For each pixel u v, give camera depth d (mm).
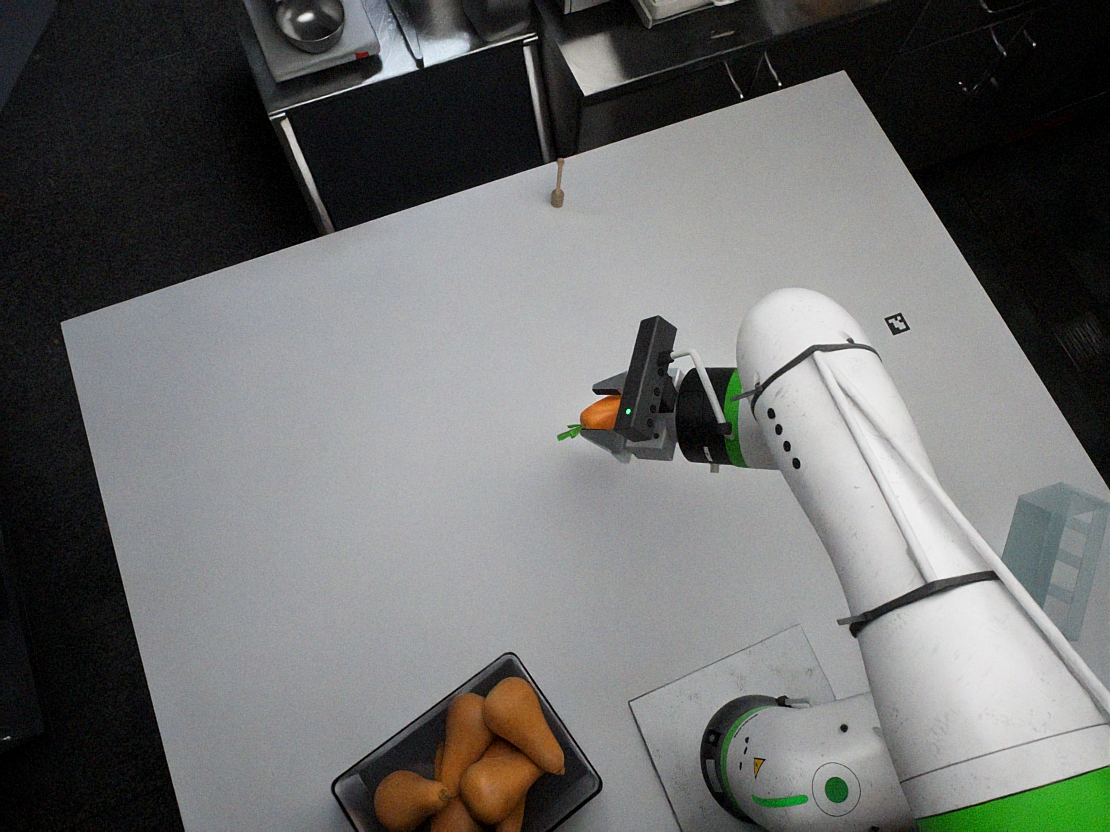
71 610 1786
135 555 1010
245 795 929
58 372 1964
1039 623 442
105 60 2276
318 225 1417
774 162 1261
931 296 1198
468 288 1159
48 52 2274
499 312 1149
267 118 2240
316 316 1131
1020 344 2135
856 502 503
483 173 1471
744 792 801
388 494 1054
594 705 983
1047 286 2204
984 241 2235
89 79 2253
